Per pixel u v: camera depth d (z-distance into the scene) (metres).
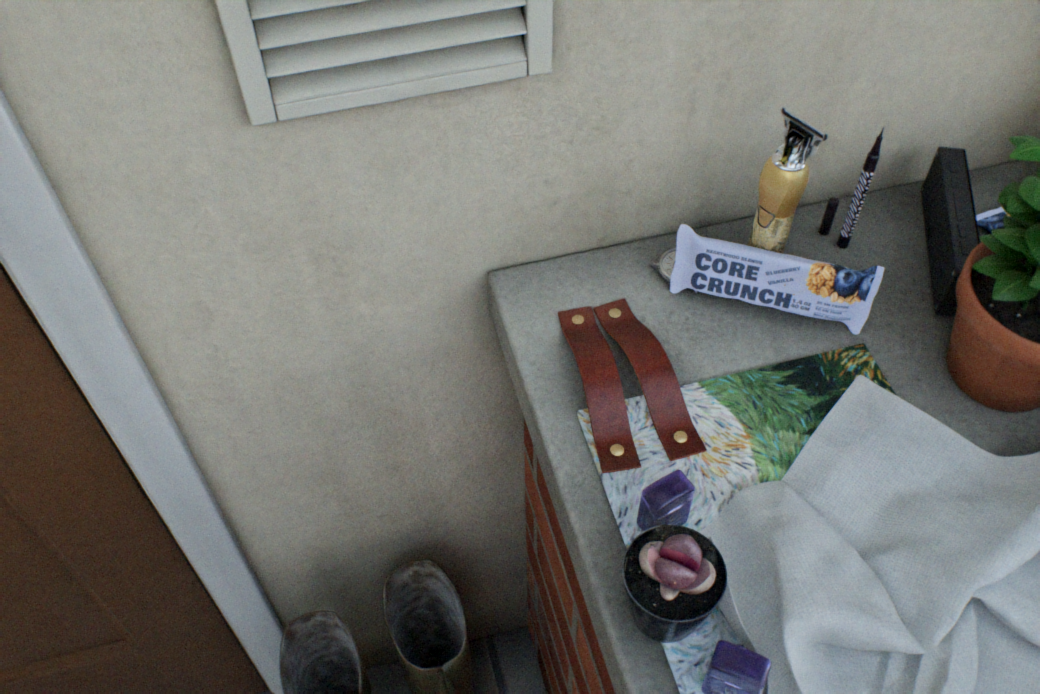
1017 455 0.718
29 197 0.647
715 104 0.766
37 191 0.646
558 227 0.826
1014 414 0.740
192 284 0.765
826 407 0.742
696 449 0.717
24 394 0.811
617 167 0.790
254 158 0.689
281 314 0.817
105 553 1.024
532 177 0.774
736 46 0.728
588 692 0.997
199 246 0.737
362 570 1.200
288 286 0.794
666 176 0.813
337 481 1.033
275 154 0.691
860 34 0.751
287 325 0.829
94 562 1.032
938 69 0.803
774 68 0.754
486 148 0.739
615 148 0.774
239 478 0.982
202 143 0.668
